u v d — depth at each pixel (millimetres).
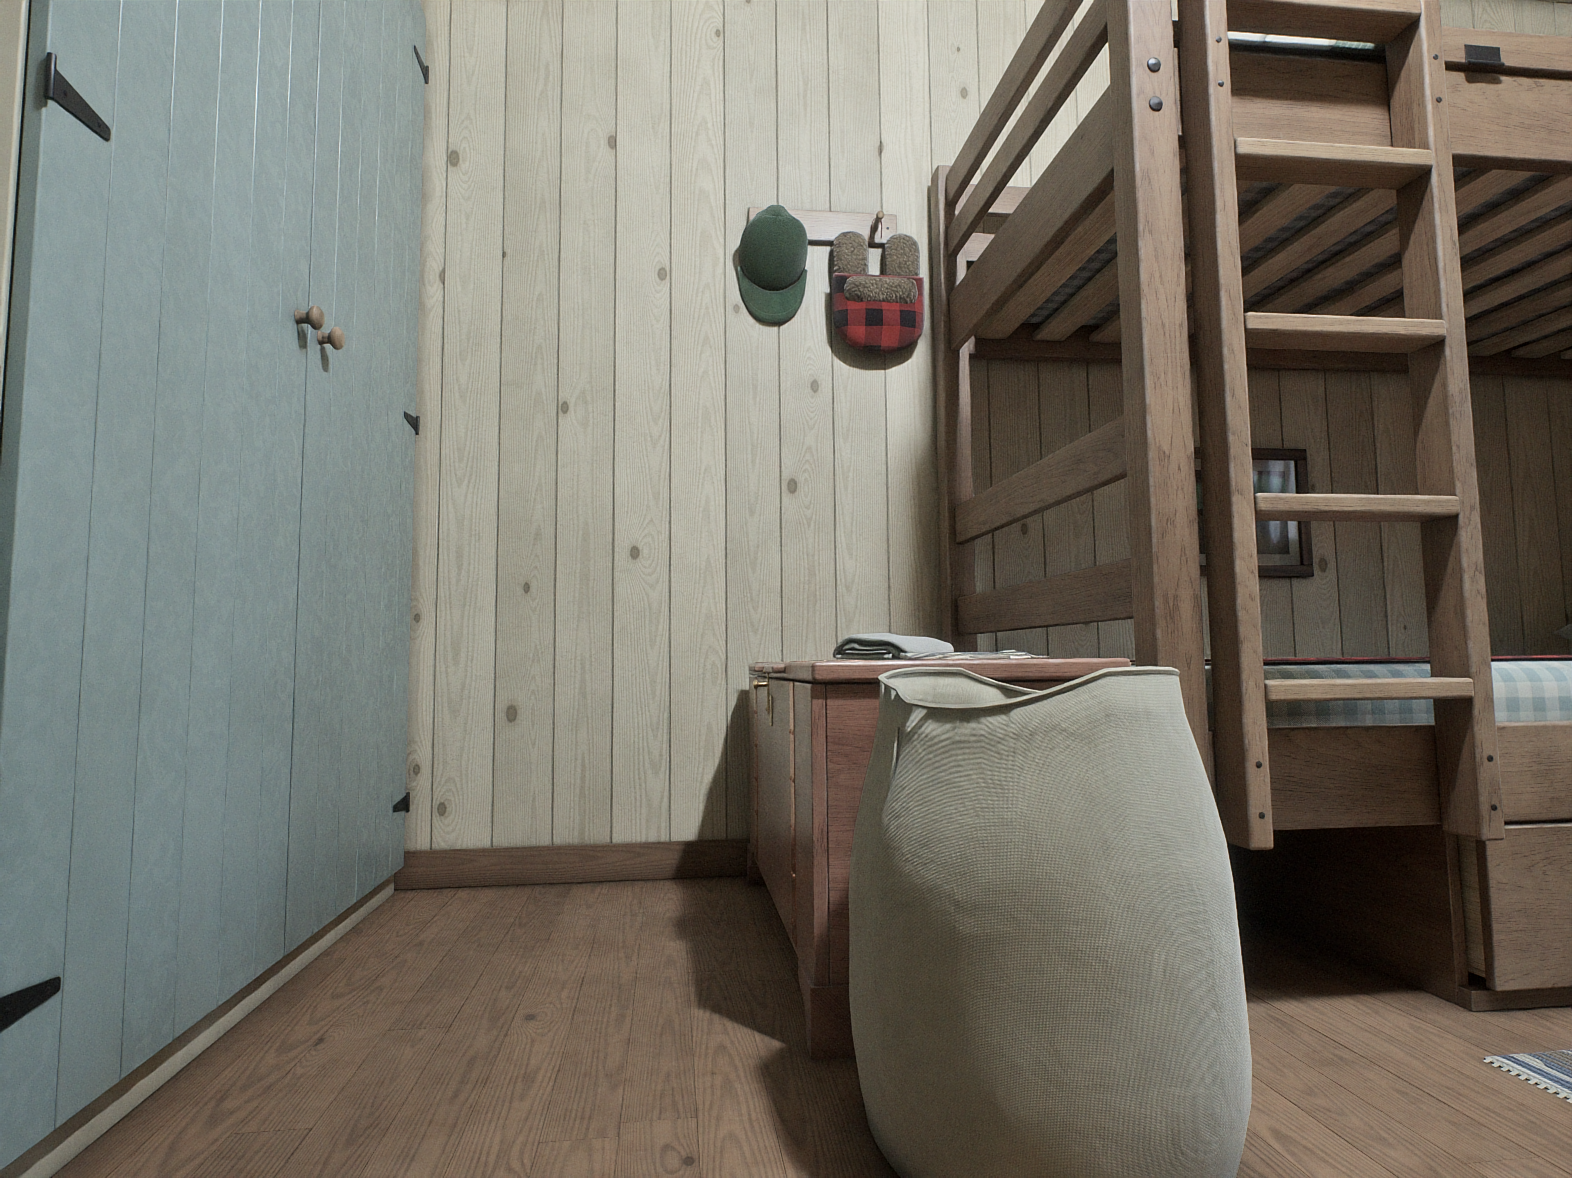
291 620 1469
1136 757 853
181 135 1136
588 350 2299
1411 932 1434
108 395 989
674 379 2319
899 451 2377
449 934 1765
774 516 2320
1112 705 859
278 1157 966
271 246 1393
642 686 2240
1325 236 1806
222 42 1240
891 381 2391
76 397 936
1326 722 1386
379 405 1912
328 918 1630
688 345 2331
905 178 2447
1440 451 1333
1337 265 1940
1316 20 1372
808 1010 1211
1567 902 1338
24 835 862
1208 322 1314
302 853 1514
